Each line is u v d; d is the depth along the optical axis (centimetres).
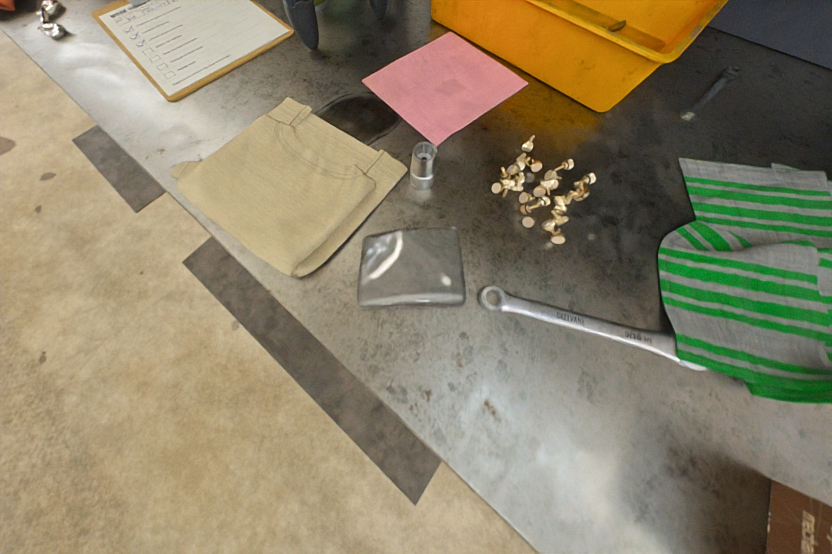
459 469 16.1
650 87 28.8
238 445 86.5
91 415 90.2
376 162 24.4
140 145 26.3
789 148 25.4
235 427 88.5
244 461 84.9
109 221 119.4
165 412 90.4
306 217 21.8
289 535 77.9
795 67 29.8
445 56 30.9
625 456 16.3
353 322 19.5
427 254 18.6
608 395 17.5
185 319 102.3
